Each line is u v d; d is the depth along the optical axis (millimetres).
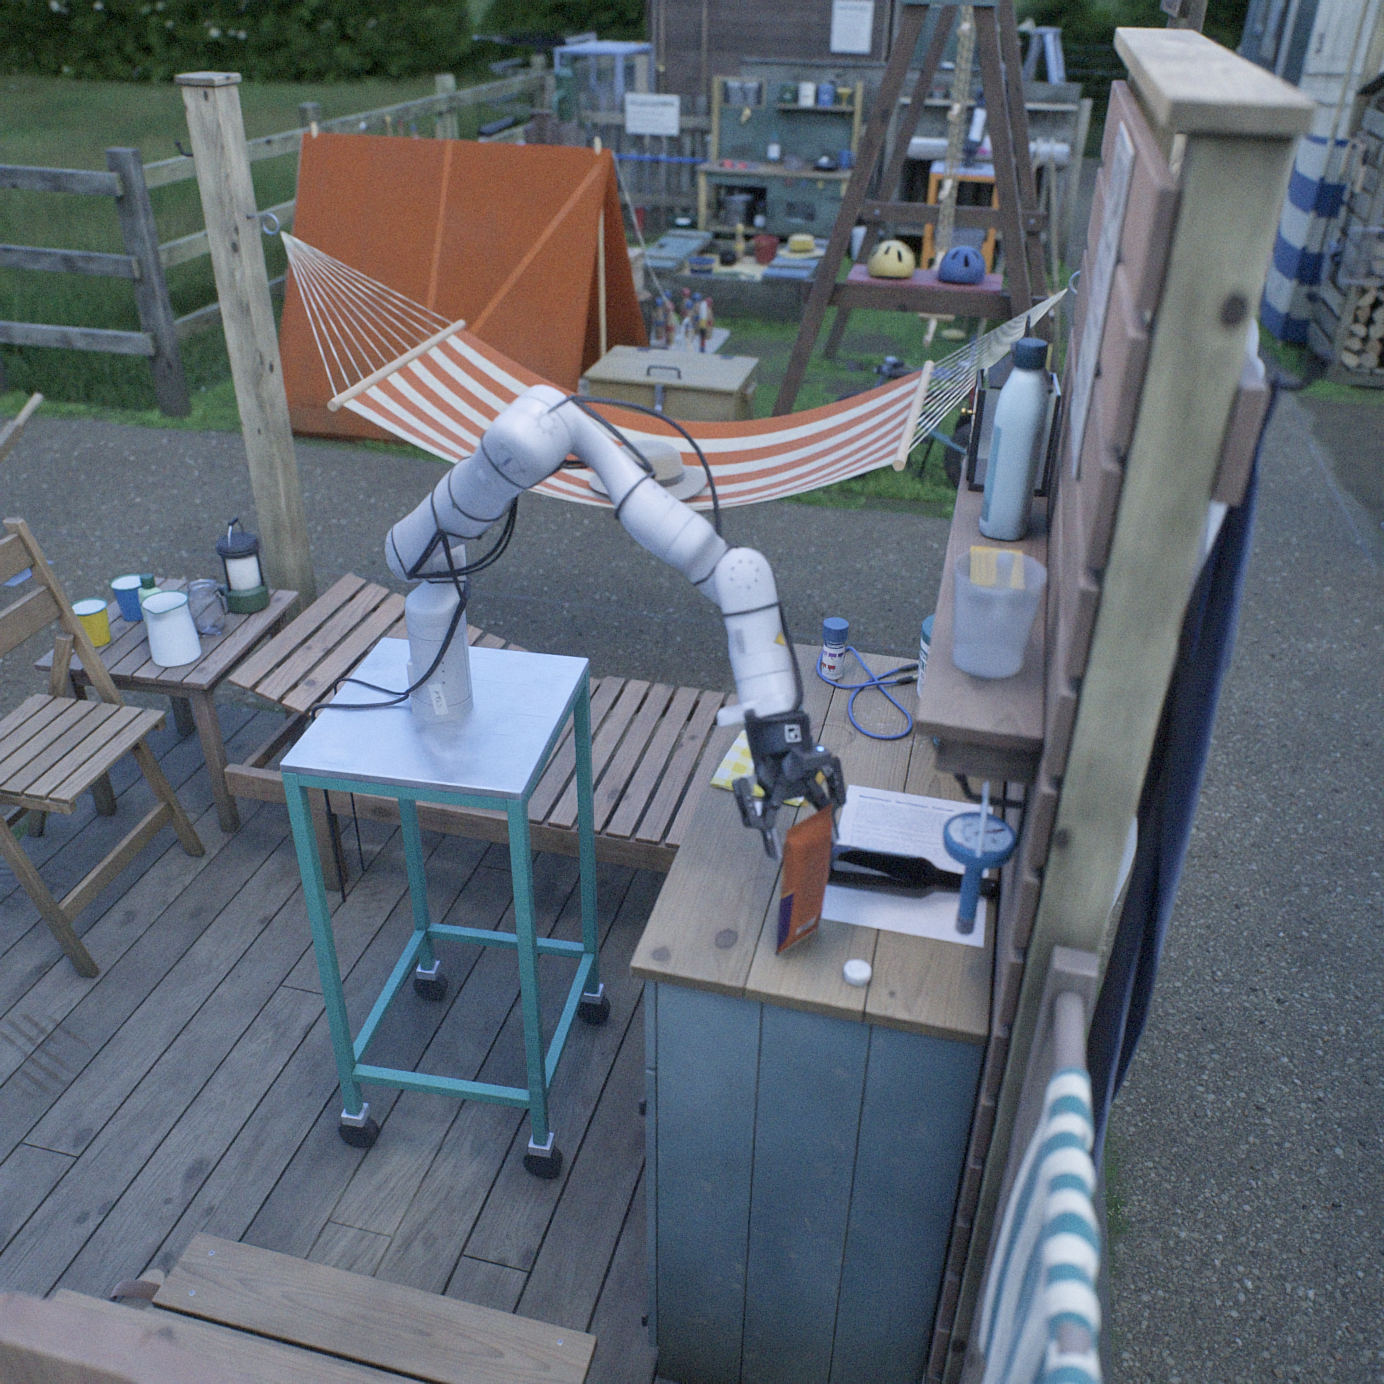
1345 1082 2483
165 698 3657
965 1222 1538
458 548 1846
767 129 8924
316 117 6619
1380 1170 2305
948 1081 1475
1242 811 3263
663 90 11543
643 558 4544
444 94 7960
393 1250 2126
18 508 4843
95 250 7370
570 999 2361
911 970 1493
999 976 1444
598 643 3987
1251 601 4324
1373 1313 2061
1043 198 11294
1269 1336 2024
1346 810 3275
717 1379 1905
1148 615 1079
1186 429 994
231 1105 2383
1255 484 1143
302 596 3866
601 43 9865
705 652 3948
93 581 4309
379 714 1986
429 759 1880
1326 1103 2437
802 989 1463
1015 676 1341
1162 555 1050
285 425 3641
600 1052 2512
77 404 5828
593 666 3860
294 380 5537
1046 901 1255
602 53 9159
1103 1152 2328
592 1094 2421
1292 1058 2535
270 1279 1851
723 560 1460
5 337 5694
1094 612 1096
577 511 4909
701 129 9130
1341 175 6415
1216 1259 2142
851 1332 1763
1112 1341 2012
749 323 7338
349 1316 1804
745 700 1459
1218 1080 2482
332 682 2821
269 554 3798
